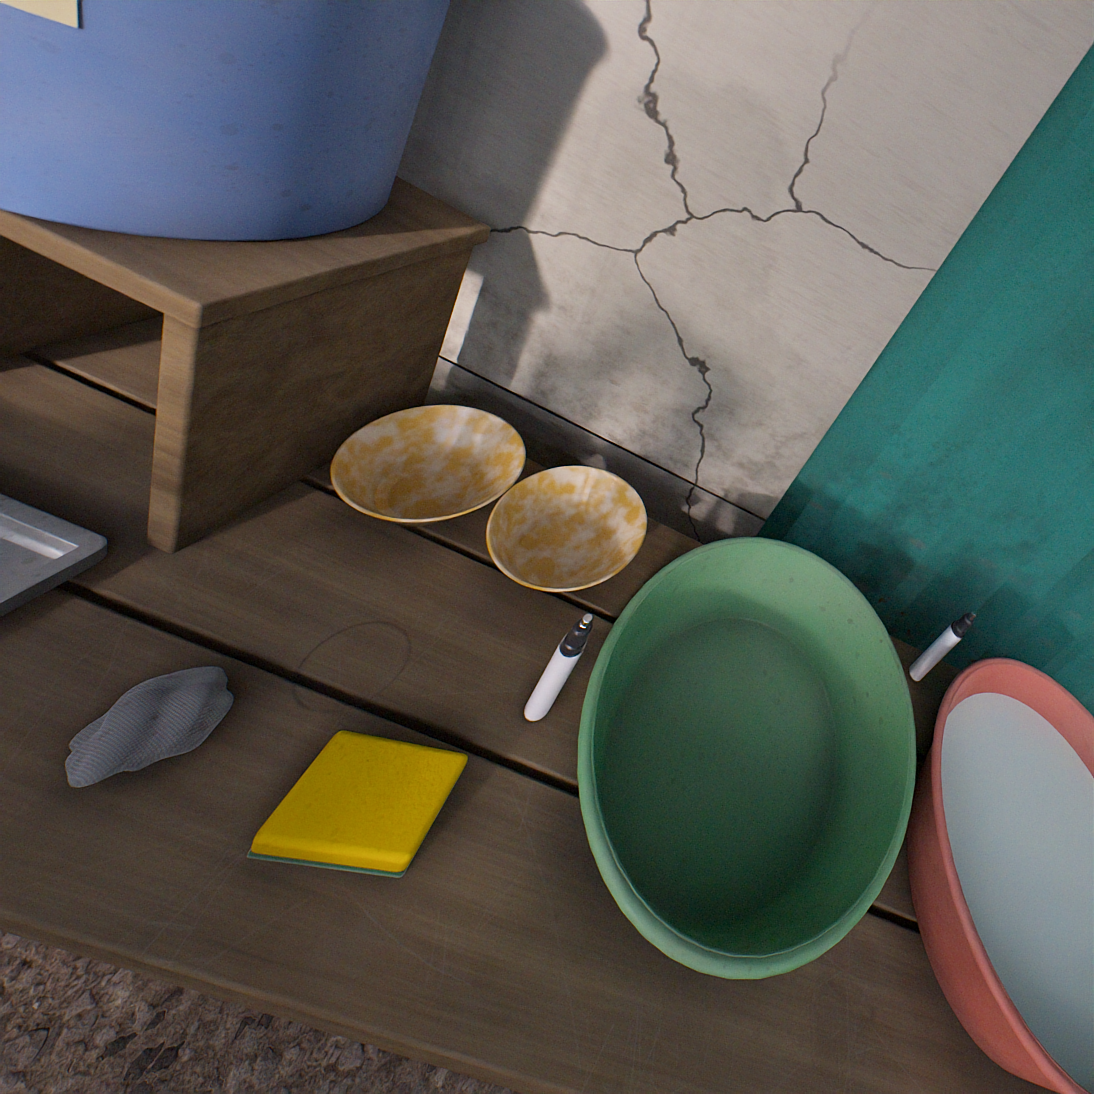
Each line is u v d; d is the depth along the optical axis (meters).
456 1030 0.342
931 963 0.491
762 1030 0.409
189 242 0.377
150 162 0.339
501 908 0.391
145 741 0.354
